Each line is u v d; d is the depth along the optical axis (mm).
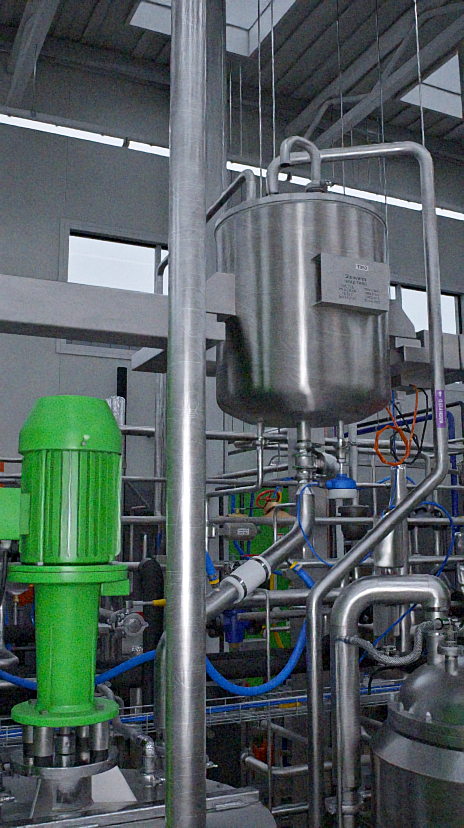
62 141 7373
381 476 8399
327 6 6730
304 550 3268
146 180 7695
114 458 1661
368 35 7187
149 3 7068
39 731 1519
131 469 7214
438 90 8481
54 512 1585
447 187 9418
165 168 7804
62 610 1584
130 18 6872
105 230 7422
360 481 8274
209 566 1901
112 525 1631
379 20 6917
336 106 8347
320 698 1953
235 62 7609
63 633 1579
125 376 7158
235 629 3131
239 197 8128
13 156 7146
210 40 5564
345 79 7408
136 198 7621
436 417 2251
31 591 6047
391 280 8822
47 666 1577
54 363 7043
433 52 6246
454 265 9283
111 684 2537
